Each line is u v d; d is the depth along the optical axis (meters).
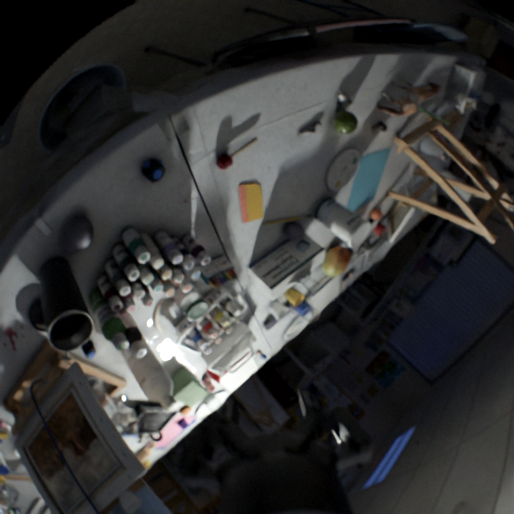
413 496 1.983
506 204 0.991
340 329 5.404
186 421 1.387
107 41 0.319
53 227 0.320
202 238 0.660
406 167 1.222
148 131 0.349
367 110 0.702
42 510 0.651
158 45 0.520
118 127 0.719
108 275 0.465
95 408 0.432
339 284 1.741
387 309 4.604
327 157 0.771
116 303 0.460
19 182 0.487
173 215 0.539
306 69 0.451
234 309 0.848
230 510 0.110
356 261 1.704
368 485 3.213
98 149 0.327
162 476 2.635
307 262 0.920
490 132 2.183
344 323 5.290
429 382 4.528
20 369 0.392
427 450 2.622
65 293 0.321
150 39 0.465
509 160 2.215
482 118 2.147
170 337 0.840
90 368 0.585
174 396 0.969
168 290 0.560
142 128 0.342
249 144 0.520
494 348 3.132
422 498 1.826
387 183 1.209
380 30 0.548
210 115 0.414
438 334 4.217
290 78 0.451
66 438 0.405
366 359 5.262
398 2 0.767
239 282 0.948
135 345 0.514
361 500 2.905
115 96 0.469
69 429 0.413
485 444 1.685
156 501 0.414
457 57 0.677
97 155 0.319
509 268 3.081
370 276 4.374
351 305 4.949
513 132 2.054
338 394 4.867
